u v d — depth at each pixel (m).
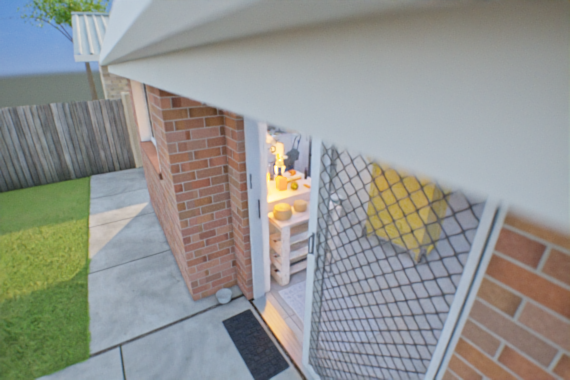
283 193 3.136
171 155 2.245
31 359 2.242
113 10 0.654
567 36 0.113
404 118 0.194
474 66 0.149
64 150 5.723
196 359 2.283
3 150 5.171
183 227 2.515
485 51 0.143
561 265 0.641
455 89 0.161
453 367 0.963
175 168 2.298
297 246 3.239
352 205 1.364
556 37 0.117
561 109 0.121
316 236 1.690
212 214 2.625
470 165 0.163
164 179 2.749
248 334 2.499
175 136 2.210
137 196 5.153
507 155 0.145
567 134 0.121
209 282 2.877
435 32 0.163
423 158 0.188
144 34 0.416
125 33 0.535
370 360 1.497
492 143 0.150
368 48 0.206
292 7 0.175
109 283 3.085
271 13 0.196
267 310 2.760
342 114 0.245
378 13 0.191
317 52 0.254
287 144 5.810
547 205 0.134
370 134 0.223
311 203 1.650
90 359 2.252
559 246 0.638
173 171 2.297
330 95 0.252
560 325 0.662
